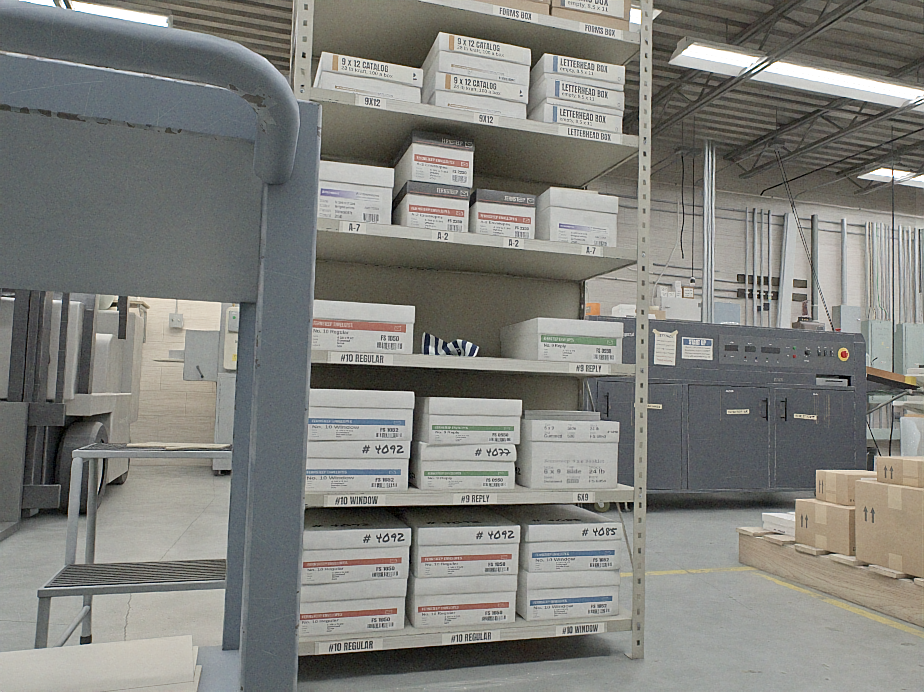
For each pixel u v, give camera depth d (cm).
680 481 411.3
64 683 101.1
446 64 172.4
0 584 224.2
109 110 42.7
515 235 177.3
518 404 174.3
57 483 331.3
